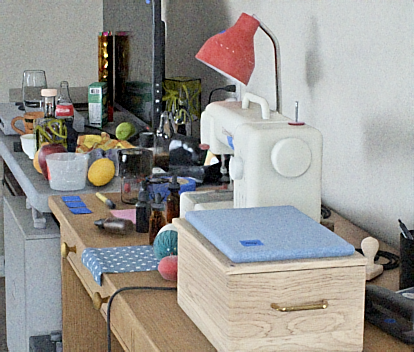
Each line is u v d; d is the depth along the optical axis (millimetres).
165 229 2264
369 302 1964
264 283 1753
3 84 4665
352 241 2452
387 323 1919
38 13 4648
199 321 1908
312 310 1782
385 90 2453
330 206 2773
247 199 2158
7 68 4658
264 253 1758
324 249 1783
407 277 2097
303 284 1770
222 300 1778
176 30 4038
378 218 2516
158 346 1838
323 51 2770
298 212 1993
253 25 2751
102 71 3869
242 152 2170
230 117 2303
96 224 2526
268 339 1772
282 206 2034
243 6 3327
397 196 2421
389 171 2452
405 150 2375
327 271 1776
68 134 3279
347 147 2659
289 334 1780
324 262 1769
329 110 2751
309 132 2153
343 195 2694
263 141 2127
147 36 3426
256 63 3241
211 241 1853
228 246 1784
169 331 1905
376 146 2509
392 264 2274
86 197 2818
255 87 3259
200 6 3743
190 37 3872
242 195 2182
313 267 1766
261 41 3192
